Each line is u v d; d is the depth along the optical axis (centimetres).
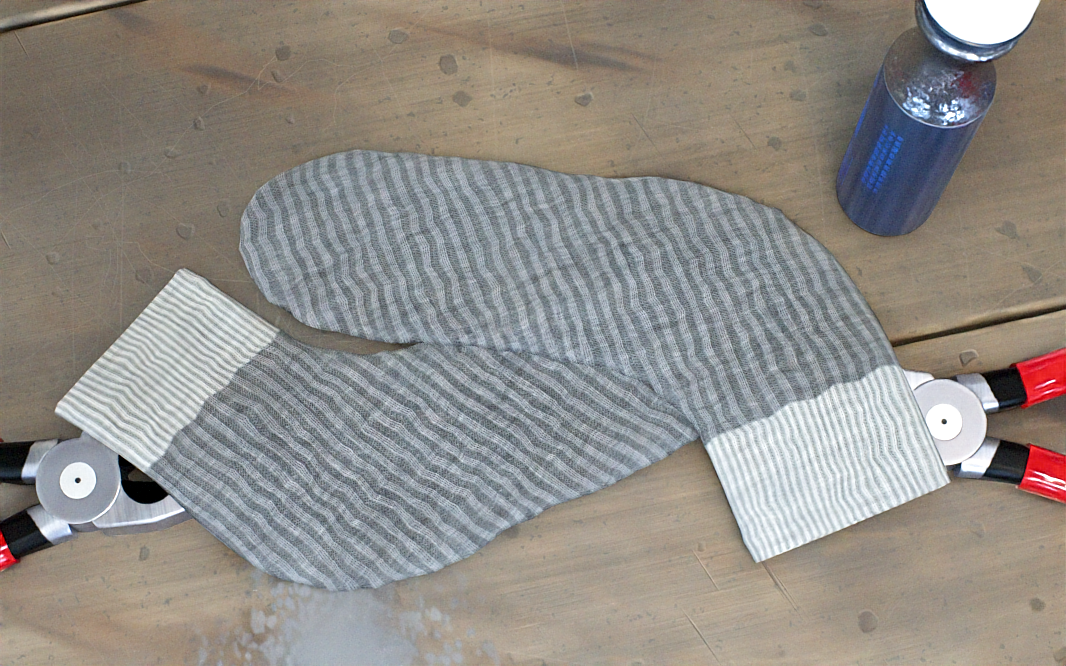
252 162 53.9
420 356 51.4
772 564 50.2
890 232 52.7
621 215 52.8
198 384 50.2
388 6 55.8
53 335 52.0
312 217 52.8
